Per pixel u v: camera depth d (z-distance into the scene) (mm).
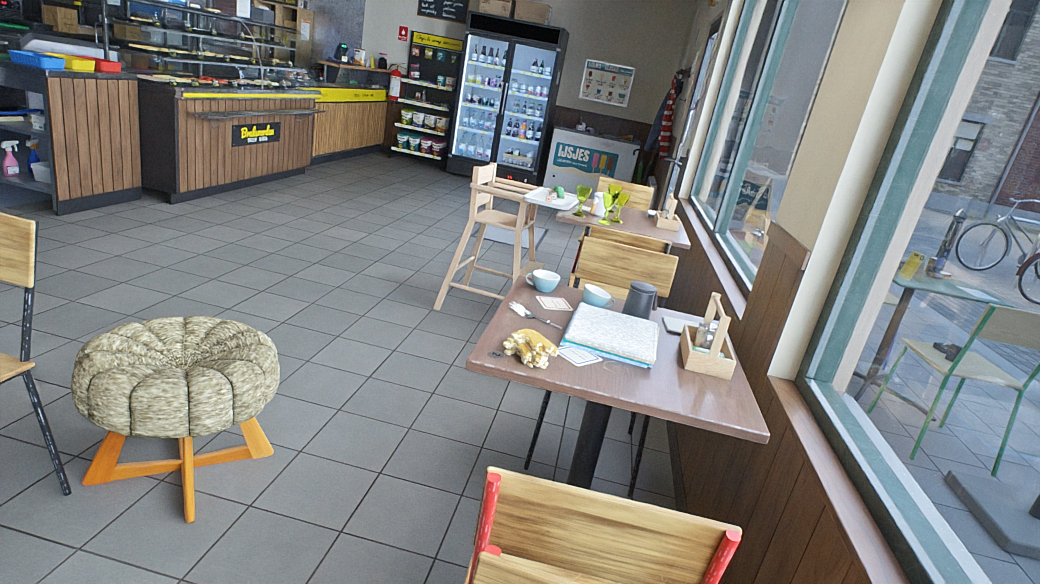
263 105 5198
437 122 7994
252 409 1729
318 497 1912
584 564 923
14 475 1766
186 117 4318
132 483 1822
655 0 7350
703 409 1351
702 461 1998
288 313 3115
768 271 1763
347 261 4020
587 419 1724
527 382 1358
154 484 1835
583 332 1560
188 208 4459
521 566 708
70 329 2577
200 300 3068
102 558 1561
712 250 2861
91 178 3976
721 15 4597
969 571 981
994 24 1240
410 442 2273
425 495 2013
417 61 8032
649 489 2274
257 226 4362
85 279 3050
